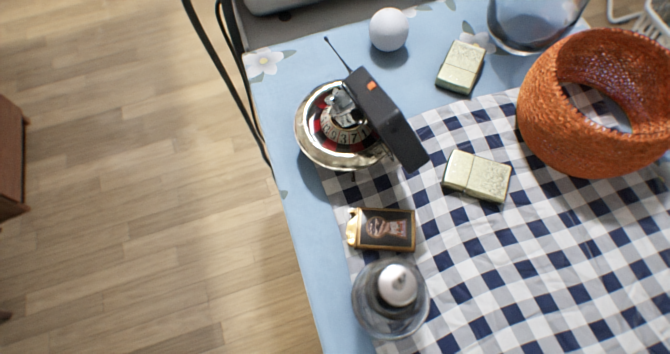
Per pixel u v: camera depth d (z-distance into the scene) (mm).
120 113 1493
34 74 1581
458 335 308
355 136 338
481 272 328
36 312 1205
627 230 338
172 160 1405
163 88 1535
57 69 1588
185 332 1170
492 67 413
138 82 1550
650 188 353
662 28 1355
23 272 1257
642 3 1641
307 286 332
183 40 1631
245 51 455
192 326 1176
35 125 1482
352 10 489
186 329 1173
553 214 346
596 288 320
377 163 371
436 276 327
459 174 349
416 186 360
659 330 306
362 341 309
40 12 1720
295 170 371
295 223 351
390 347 306
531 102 336
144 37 1644
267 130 392
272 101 403
